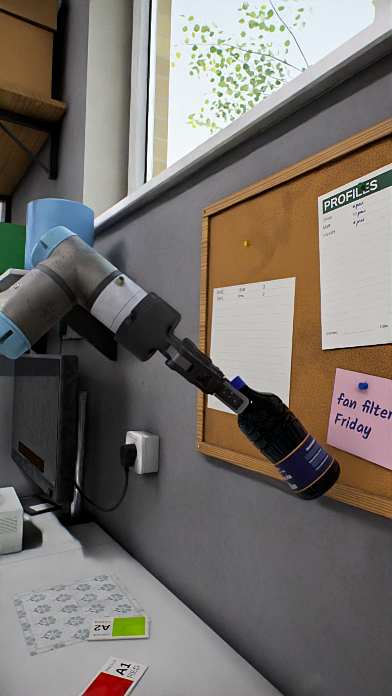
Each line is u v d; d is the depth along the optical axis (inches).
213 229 33.32
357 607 22.28
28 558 41.87
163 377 40.00
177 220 38.89
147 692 25.50
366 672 21.73
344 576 23.00
